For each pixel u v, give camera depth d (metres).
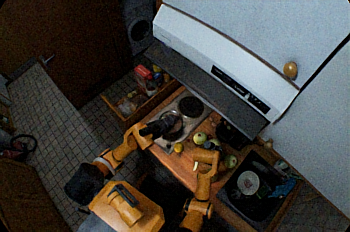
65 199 1.717
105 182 1.861
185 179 1.112
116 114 1.175
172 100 1.373
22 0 0.932
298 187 1.050
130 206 0.468
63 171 1.873
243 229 0.957
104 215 0.523
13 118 2.158
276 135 0.553
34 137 2.043
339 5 0.201
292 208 0.947
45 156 1.936
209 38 0.474
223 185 1.096
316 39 0.267
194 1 0.433
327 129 0.368
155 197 1.656
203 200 0.769
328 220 0.598
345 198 0.434
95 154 2.006
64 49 1.526
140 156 2.026
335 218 0.572
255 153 1.199
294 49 0.322
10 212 0.991
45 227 1.215
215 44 0.469
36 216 1.221
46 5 1.085
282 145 0.558
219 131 1.109
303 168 0.533
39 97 2.352
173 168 1.143
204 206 0.739
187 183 1.100
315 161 0.465
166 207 1.625
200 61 0.526
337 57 0.254
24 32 1.086
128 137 0.826
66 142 2.050
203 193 0.766
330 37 0.242
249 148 1.219
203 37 0.482
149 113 1.322
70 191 0.571
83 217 1.645
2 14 0.887
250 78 0.440
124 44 2.167
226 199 1.052
